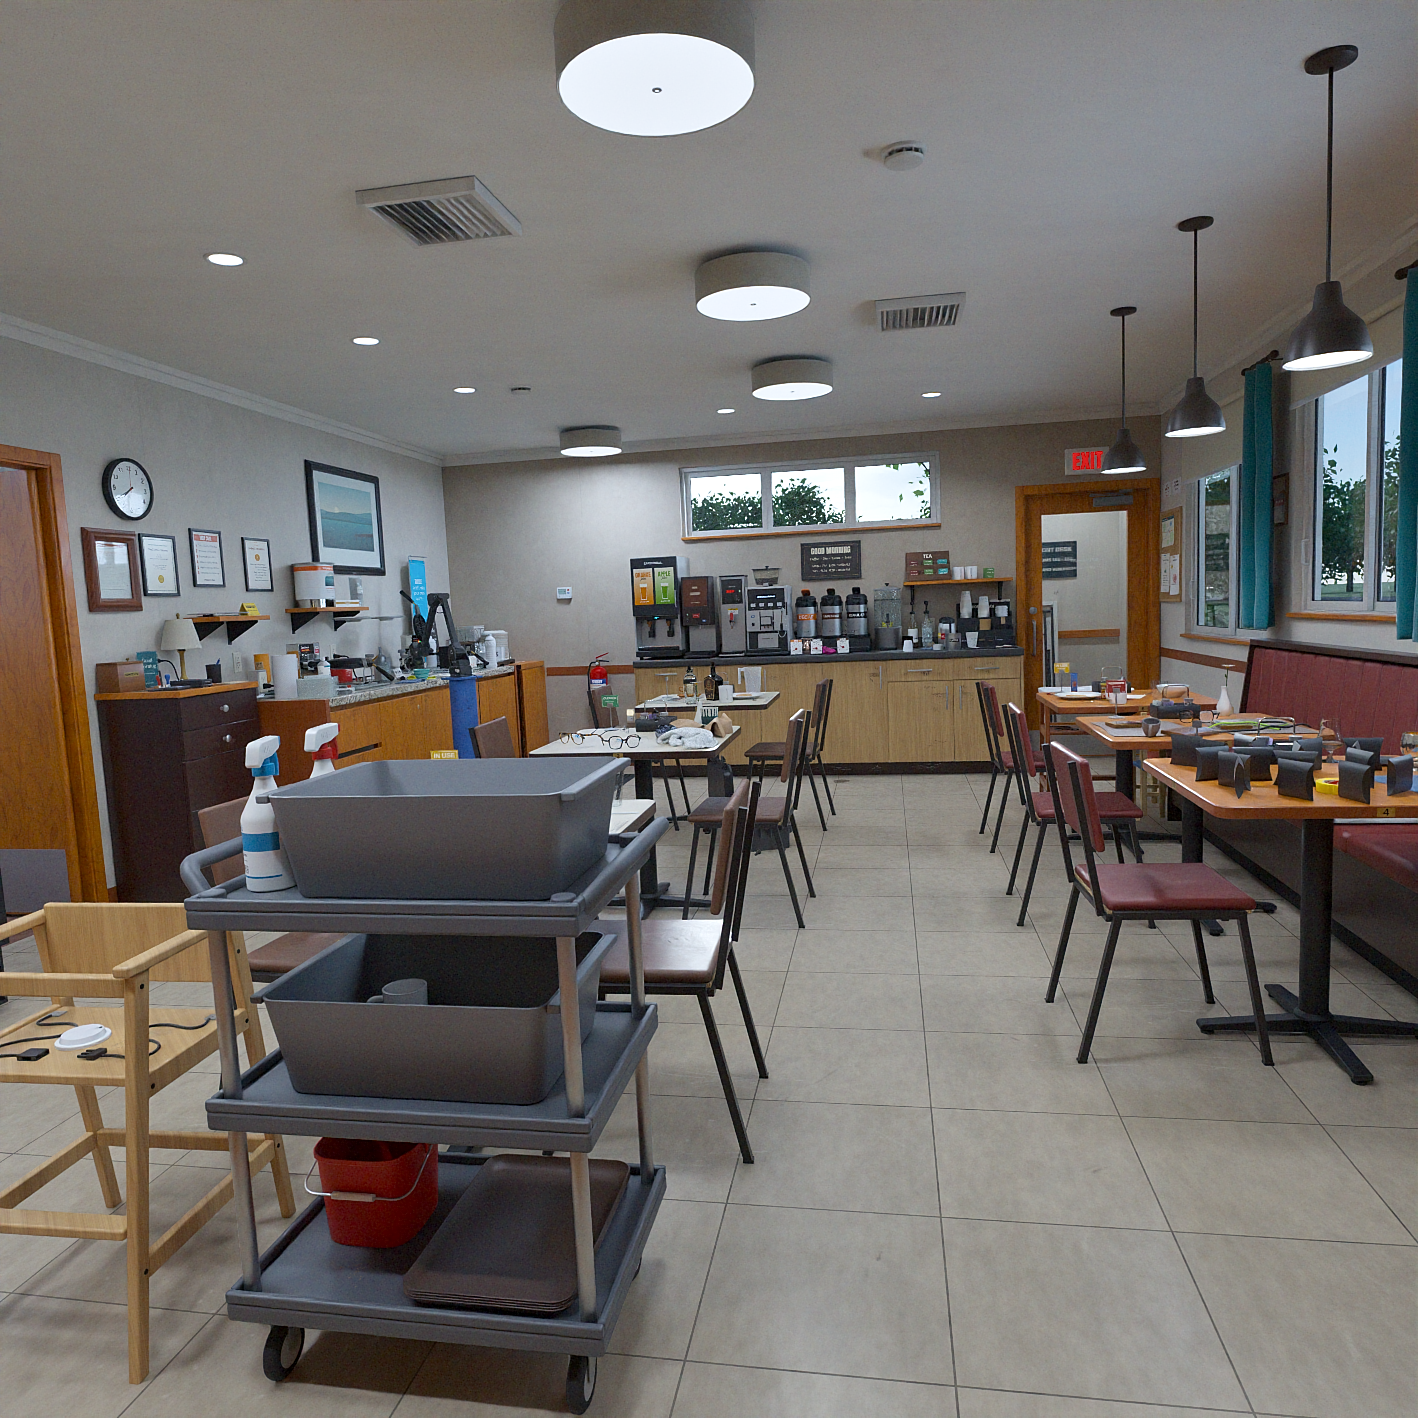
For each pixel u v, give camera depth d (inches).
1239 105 109.58
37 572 171.48
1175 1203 81.71
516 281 157.81
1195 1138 91.23
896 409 278.71
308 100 100.18
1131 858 187.19
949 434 296.42
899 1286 73.34
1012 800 244.56
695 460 310.64
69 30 86.49
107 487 182.83
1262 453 195.07
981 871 182.95
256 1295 64.45
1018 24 92.23
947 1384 63.94
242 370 204.76
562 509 319.92
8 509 171.12
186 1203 87.84
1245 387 200.24
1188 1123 93.85
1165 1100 98.27
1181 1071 104.01
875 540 303.63
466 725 233.47
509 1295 63.45
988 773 282.97
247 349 189.42
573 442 282.45
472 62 94.69
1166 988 125.77
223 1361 68.61
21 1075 70.02
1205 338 212.97
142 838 181.90
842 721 286.41
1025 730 149.61
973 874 181.21
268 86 97.20
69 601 174.70
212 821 98.79
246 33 88.27
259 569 228.75
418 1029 62.30
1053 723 303.13
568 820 61.48
